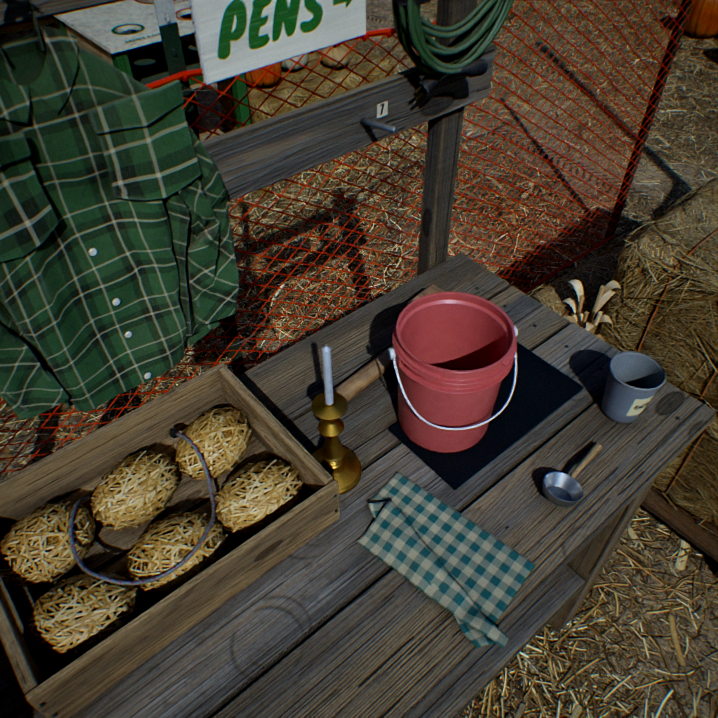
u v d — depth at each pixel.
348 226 2.938
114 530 0.889
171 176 0.724
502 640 0.774
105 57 2.535
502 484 0.952
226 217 0.825
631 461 0.980
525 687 1.525
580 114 3.761
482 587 0.837
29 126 0.610
